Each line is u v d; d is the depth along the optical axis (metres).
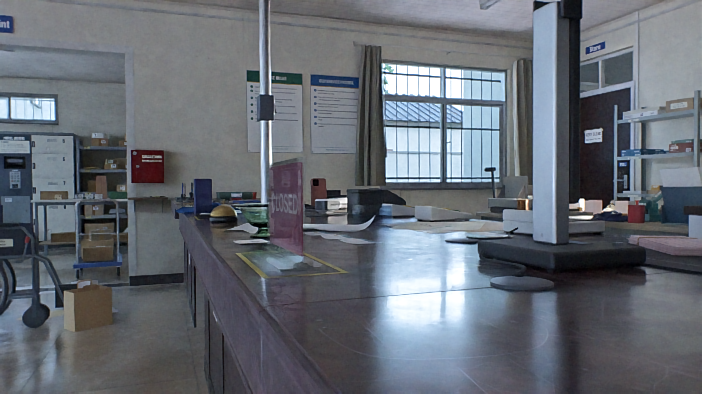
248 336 0.522
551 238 0.688
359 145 5.860
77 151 8.699
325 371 0.293
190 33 5.329
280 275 0.615
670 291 0.506
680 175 2.605
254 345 0.488
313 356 0.319
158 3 5.221
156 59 5.225
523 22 6.047
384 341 0.349
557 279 0.576
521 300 0.471
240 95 5.510
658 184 5.449
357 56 5.944
